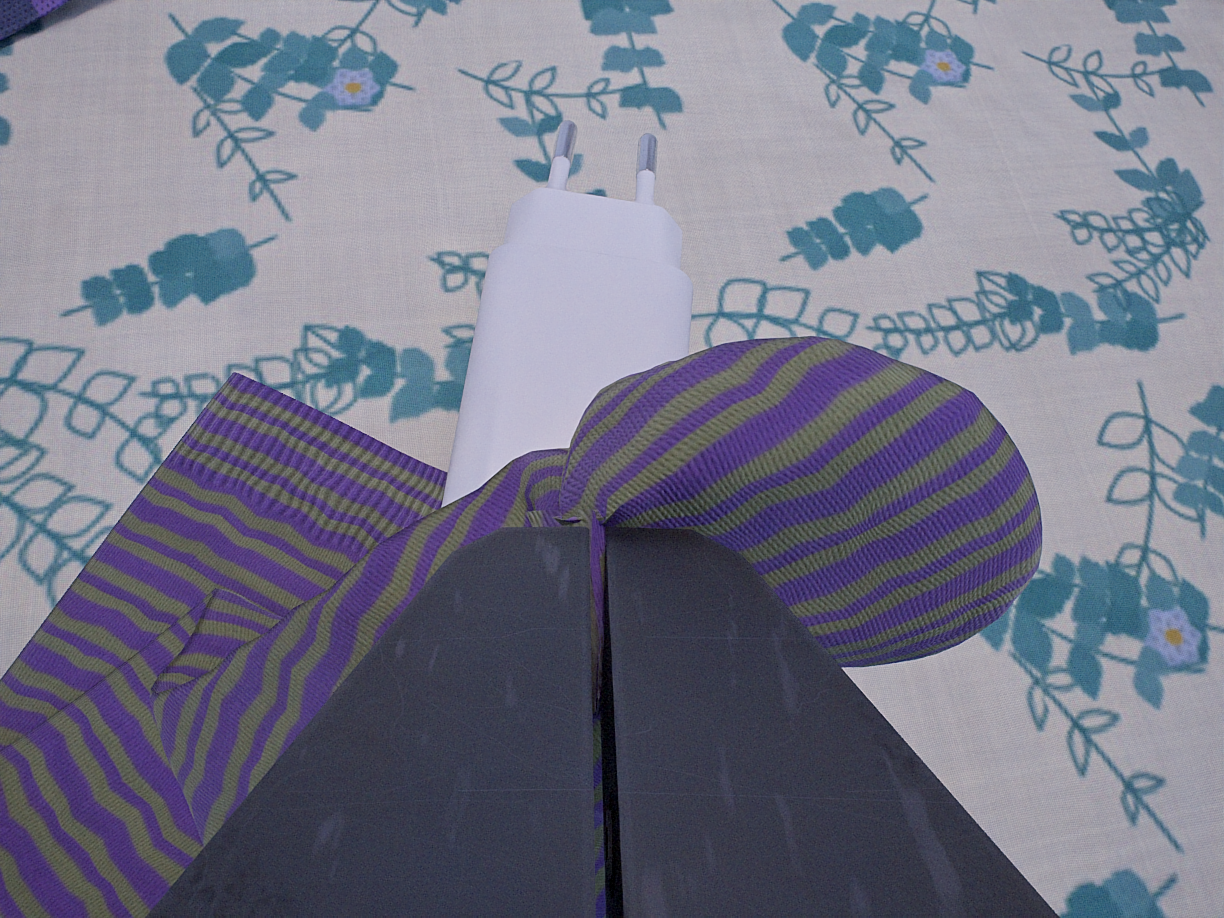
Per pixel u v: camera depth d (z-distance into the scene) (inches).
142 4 9.27
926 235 9.25
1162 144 10.20
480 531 4.75
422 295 8.27
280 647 4.93
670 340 5.51
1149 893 6.91
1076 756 7.27
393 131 8.99
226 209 8.40
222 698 5.19
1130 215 9.70
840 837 2.46
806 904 2.27
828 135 9.64
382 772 2.61
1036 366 8.76
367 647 4.68
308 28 9.40
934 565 4.14
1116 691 7.53
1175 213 9.79
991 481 3.94
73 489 7.19
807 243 9.03
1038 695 7.44
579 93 9.47
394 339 8.06
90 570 6.87
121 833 6.05
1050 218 9.55
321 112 8.98
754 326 8.56
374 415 7.75
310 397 7.74
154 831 6.10
